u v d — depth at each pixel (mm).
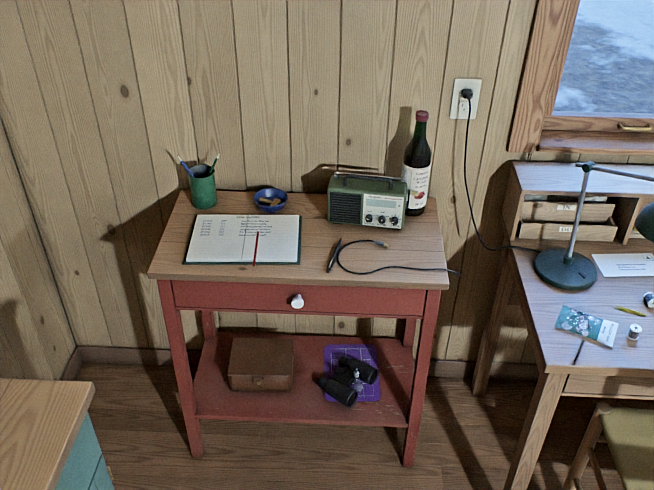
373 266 1632
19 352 1964
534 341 1627
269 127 1794
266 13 1601
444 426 2214
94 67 1708
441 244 1707
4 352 1877
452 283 2116
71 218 2020
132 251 2091
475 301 2160
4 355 1878
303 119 1774
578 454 1849
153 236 2049
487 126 1765
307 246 1694
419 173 1714
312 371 2116
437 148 1812
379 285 1595
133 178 1918
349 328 2264
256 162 1865
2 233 1843
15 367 1943
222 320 2266
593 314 1561
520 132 1752
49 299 2150
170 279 1613
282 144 1825
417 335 2271
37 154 1881
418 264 1640
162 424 2208
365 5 1579
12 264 1904
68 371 2298
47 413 1194
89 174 1915
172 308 1695
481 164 1837
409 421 1944
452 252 2037
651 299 1574
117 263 2125
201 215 1778
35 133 1839
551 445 2160
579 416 2254
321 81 1704
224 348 2192
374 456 2118
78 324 2310
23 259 1968
